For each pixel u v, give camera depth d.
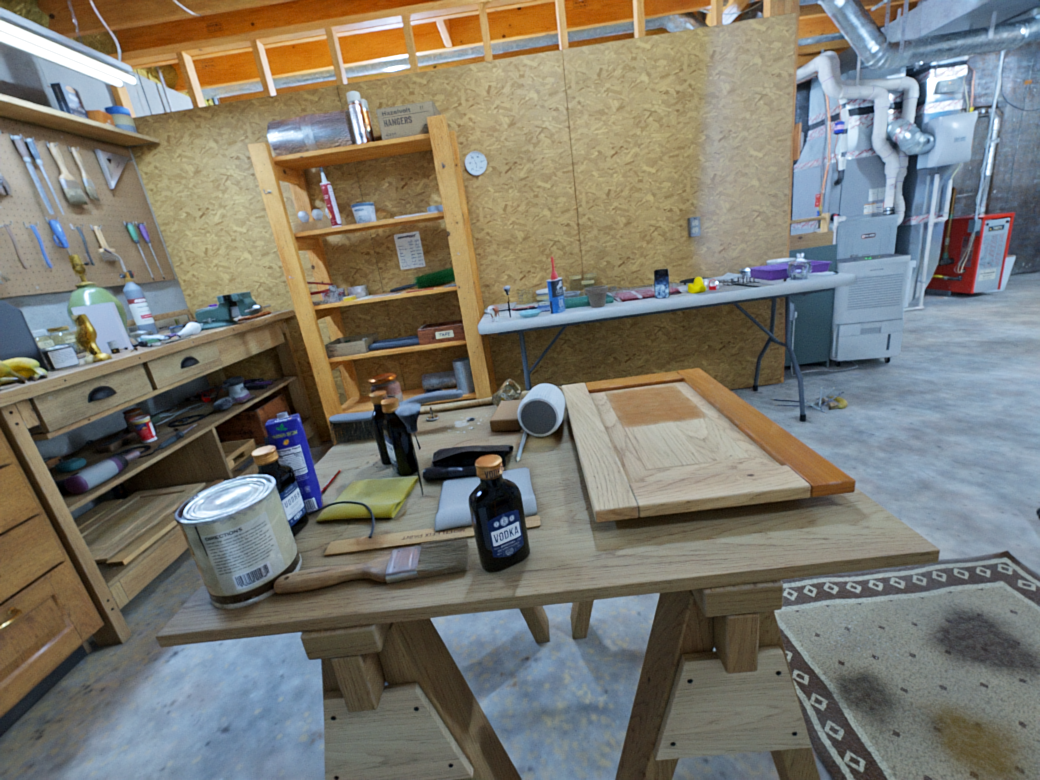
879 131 3.828
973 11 2.842
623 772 0.727
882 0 3.114
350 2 2.442
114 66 1.909
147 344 1.788
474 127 2.469
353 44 2.843
